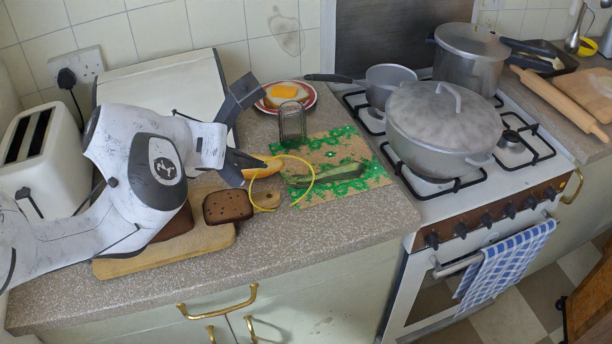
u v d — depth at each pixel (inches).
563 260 67.58
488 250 37.01
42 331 24.73
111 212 18.50
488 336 58.07
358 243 30.05
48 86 36.48
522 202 37.93
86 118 40.68
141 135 18.91
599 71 48.67
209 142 21.43
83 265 27.83
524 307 61.26
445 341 58.15
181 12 37.23
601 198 51.36
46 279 26.65
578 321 51.20
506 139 40.07
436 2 44.09
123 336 31.12
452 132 31.12
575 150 37.96
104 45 36.33
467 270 40.14
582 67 50.98
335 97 43.76
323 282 35.44
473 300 44.47
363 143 37.69
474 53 39.16
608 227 72.49
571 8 53.65
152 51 38.80
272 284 32.80
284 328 39.31
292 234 30.22
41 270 14.80
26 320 23.89
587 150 36.92
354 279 37.09
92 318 25.54
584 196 47.26
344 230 30.42
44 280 26.57
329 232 30.31
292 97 41.53
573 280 64.07
